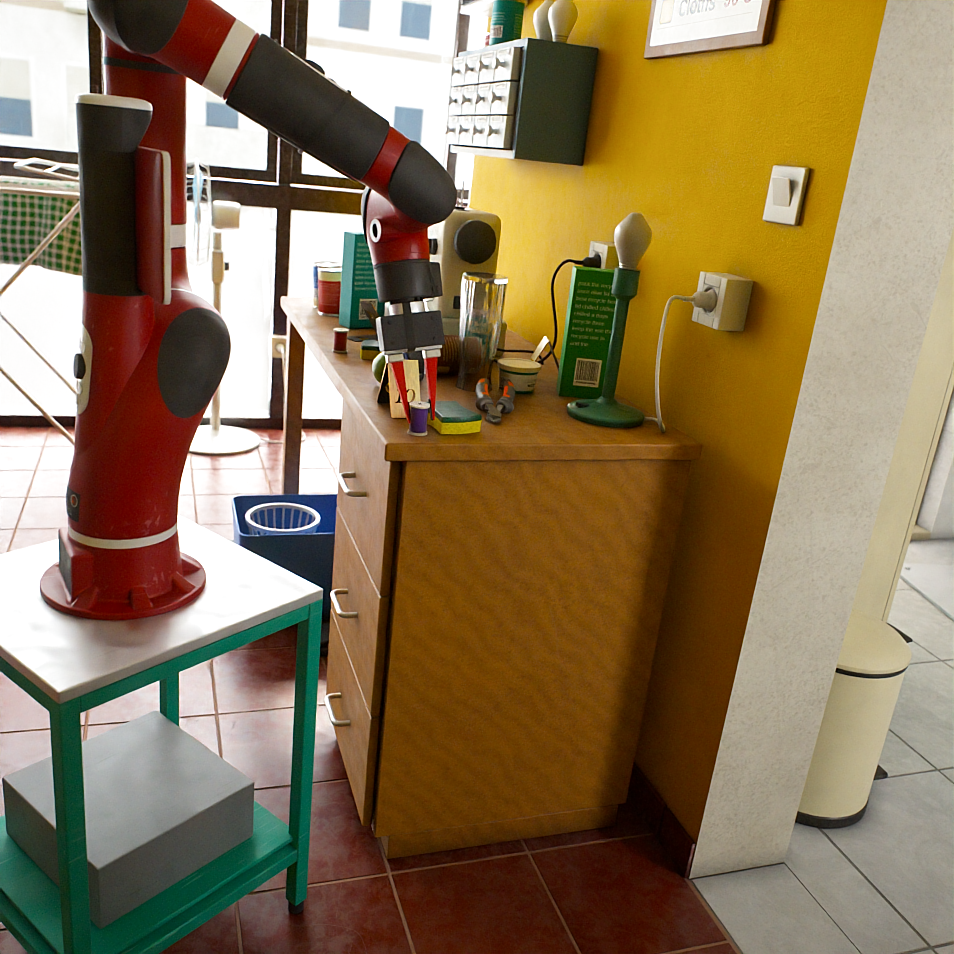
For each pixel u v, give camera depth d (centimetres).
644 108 174.2
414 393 159.5
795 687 153.3
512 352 202.0
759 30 138.7
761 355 141.0
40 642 107.7
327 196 360.3
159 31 102.5
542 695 156.6
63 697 99.5
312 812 167.9
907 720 218.3
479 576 144.6
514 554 145.2
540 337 222.5
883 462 142.2
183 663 111.8
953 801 190.3
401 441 132.7
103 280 106.6
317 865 155.7
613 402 155.5
